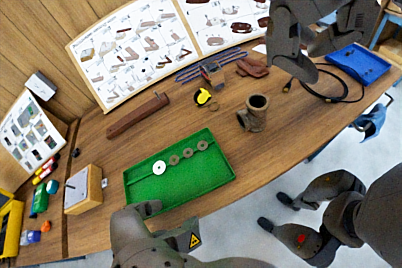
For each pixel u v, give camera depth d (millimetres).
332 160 918
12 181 492
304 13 57
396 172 127
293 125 277
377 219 122
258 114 243
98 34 372
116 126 414
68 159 460
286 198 881
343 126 237
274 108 311
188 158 305
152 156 318
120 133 420
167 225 247
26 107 388
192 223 156
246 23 461
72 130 560
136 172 324
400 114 810
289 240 344
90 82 438
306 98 299
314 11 53
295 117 284
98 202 295
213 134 322
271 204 927
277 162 251
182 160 307
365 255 510
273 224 853
